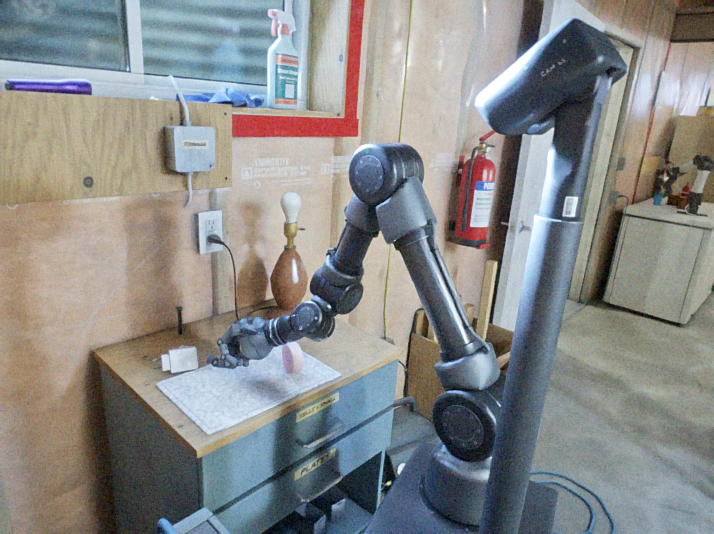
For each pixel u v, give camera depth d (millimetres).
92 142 1079
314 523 1423
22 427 1148
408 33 1744
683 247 3753
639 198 4740
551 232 548
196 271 1385
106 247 1177
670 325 3901
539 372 596
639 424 2573
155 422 1020
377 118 1764
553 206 545
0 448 1148
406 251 859
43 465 1201
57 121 1021
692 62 4797
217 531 660
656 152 4745
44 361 1145
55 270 1103
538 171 2513
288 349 1124
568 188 533
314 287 1018
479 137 2279
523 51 2392
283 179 1511
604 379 3004
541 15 2427
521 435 624
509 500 654
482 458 807
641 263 3972
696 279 3732
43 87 1044
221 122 1292
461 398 809
